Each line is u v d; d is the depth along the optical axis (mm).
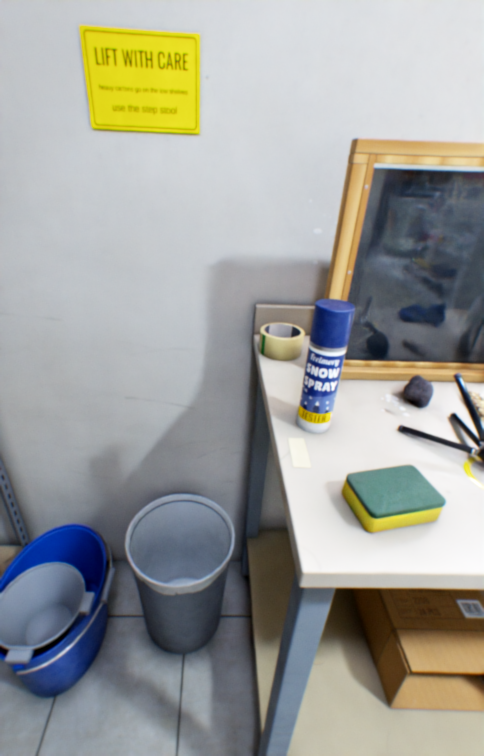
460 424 586
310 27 639
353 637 953
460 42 655
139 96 677
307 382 542
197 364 954
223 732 953
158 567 1207
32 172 734
